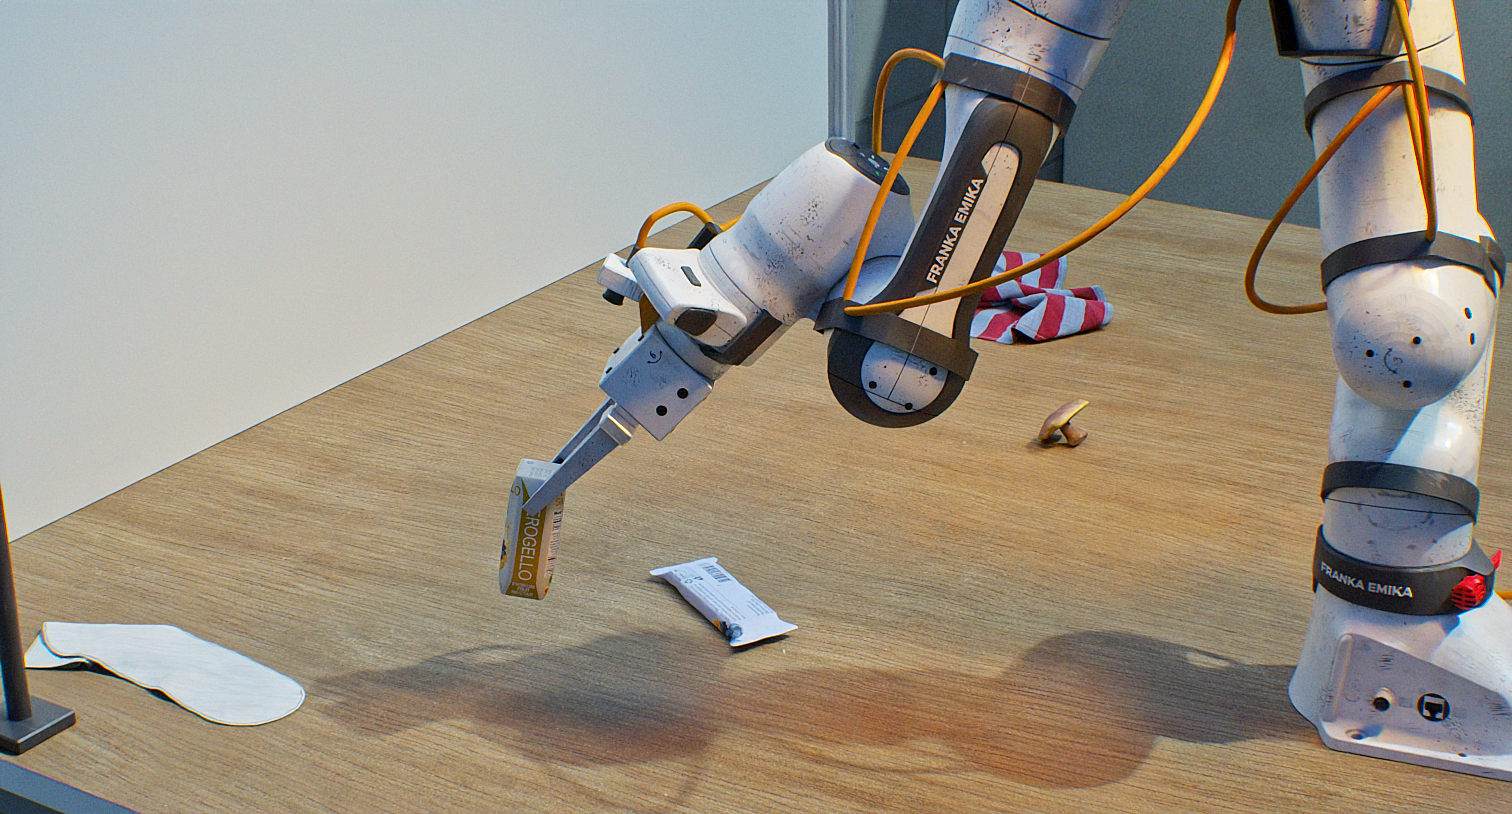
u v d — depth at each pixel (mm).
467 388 2732
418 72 2747
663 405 2015
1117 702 2110
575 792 1999
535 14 2887
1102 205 3232
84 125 2384
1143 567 2329
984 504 2454
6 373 2368
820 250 1962
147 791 2011
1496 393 2674
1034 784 1998
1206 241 3106
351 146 2685
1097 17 1893
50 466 2435
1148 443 2575
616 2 3004
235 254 2579
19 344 2374
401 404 2696
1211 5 3988
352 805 1988
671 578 2302
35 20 2312
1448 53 1880
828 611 2263
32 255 2365
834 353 1930
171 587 2326
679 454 2570
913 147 3852
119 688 2160
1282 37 1918
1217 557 2345
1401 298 1863
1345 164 1904
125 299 2470
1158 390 2696
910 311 1908
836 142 1979
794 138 3376
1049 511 2437
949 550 2367
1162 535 2387
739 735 2073
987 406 2666
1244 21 3965
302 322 2679
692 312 1953
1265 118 3997
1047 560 2345
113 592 2319
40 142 2345
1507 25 3734
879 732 2074
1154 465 2527
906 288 1905
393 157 2742
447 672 2175
